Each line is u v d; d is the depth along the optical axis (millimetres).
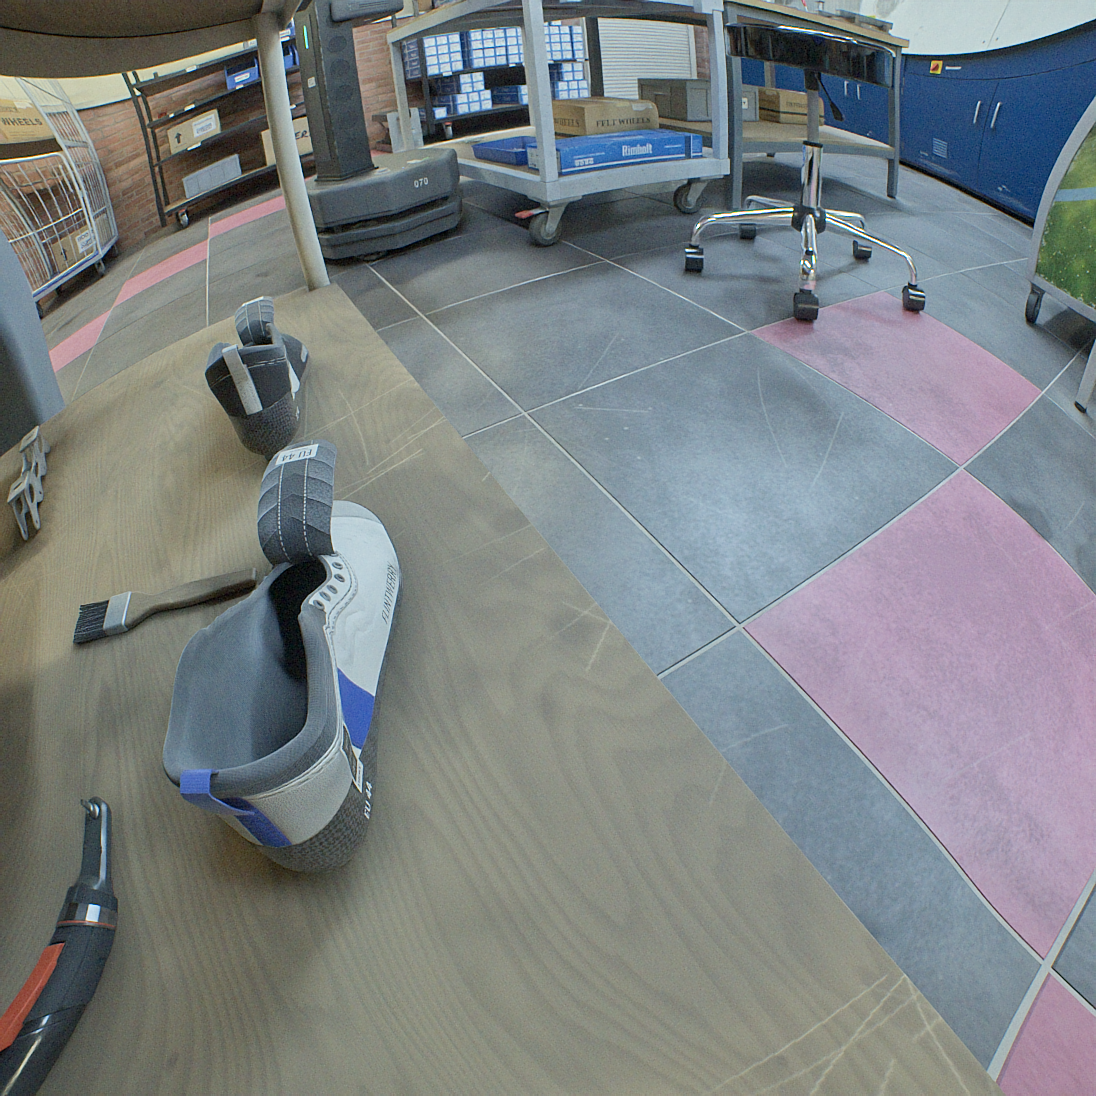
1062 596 577
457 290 1340
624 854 303
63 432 750
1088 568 597
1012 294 1313
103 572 498
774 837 299
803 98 1909
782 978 236
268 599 402
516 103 3538
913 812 446
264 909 280
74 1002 204
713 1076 194
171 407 724
